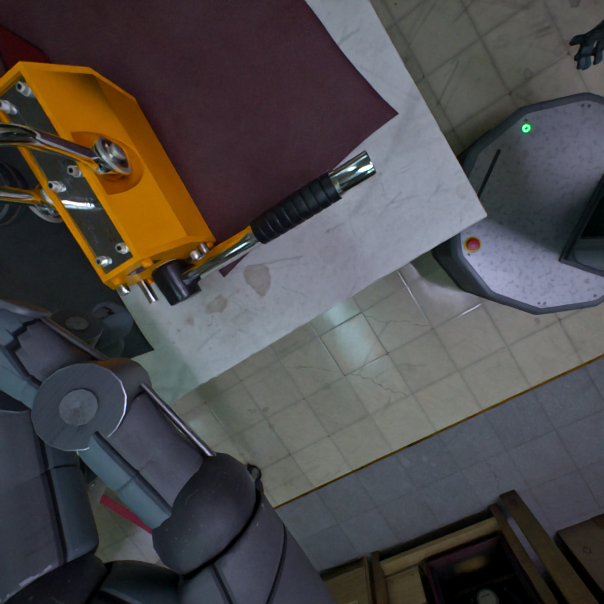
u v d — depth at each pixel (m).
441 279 1.109
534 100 0.978
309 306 0.319
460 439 1.212
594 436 1.154
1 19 0.298
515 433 1.184
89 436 0.067
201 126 0.297
